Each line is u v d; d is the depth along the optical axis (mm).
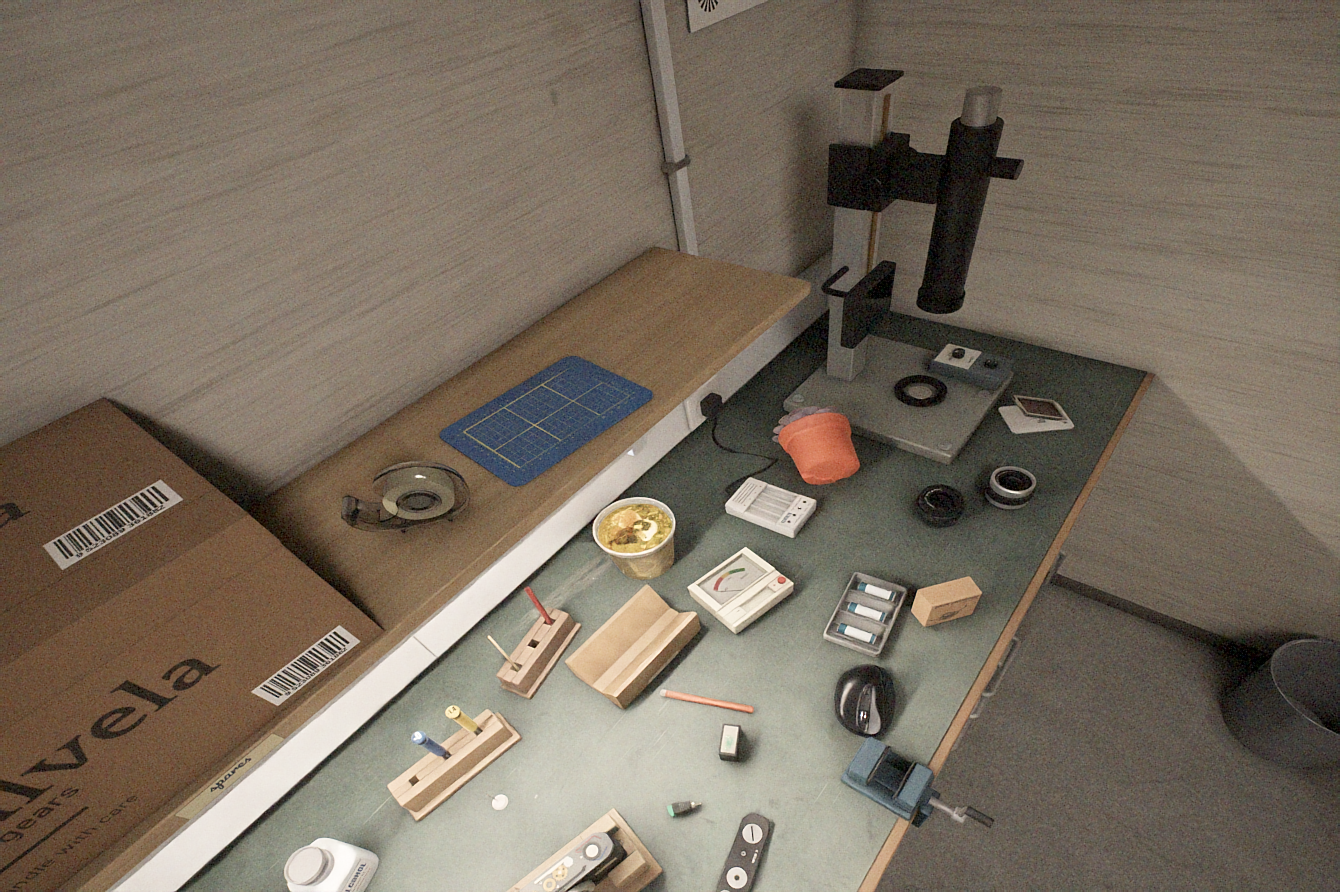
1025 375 1270
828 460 1055
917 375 1249
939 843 1428
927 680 866
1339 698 1462
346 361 656
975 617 922
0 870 378
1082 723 1571
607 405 687
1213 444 1275
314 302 606
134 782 416
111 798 410
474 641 983
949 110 1107
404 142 605
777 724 846
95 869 417
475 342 769
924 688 858
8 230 433
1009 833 1427
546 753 852
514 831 790
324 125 549
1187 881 1333
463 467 648
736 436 1237
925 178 908
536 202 749
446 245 685
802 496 1081
